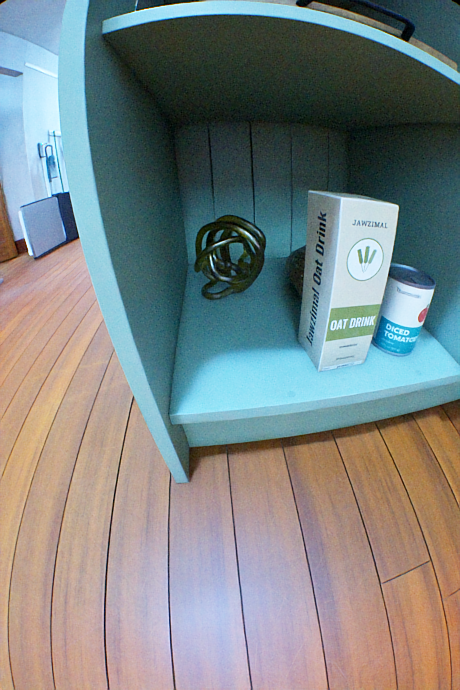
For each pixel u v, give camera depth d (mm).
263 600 210
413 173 296
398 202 365
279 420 359
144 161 216
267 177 516
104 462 364
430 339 348
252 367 325
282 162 492
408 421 382
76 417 436
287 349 348
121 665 130
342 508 290
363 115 279
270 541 269
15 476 328
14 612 145
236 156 480
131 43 80
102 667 120
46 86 1322
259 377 311
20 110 1185
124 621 182
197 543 272
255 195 544
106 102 104
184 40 91
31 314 823
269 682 120
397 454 338
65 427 417
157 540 274
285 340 364
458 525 223
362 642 142
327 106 271
